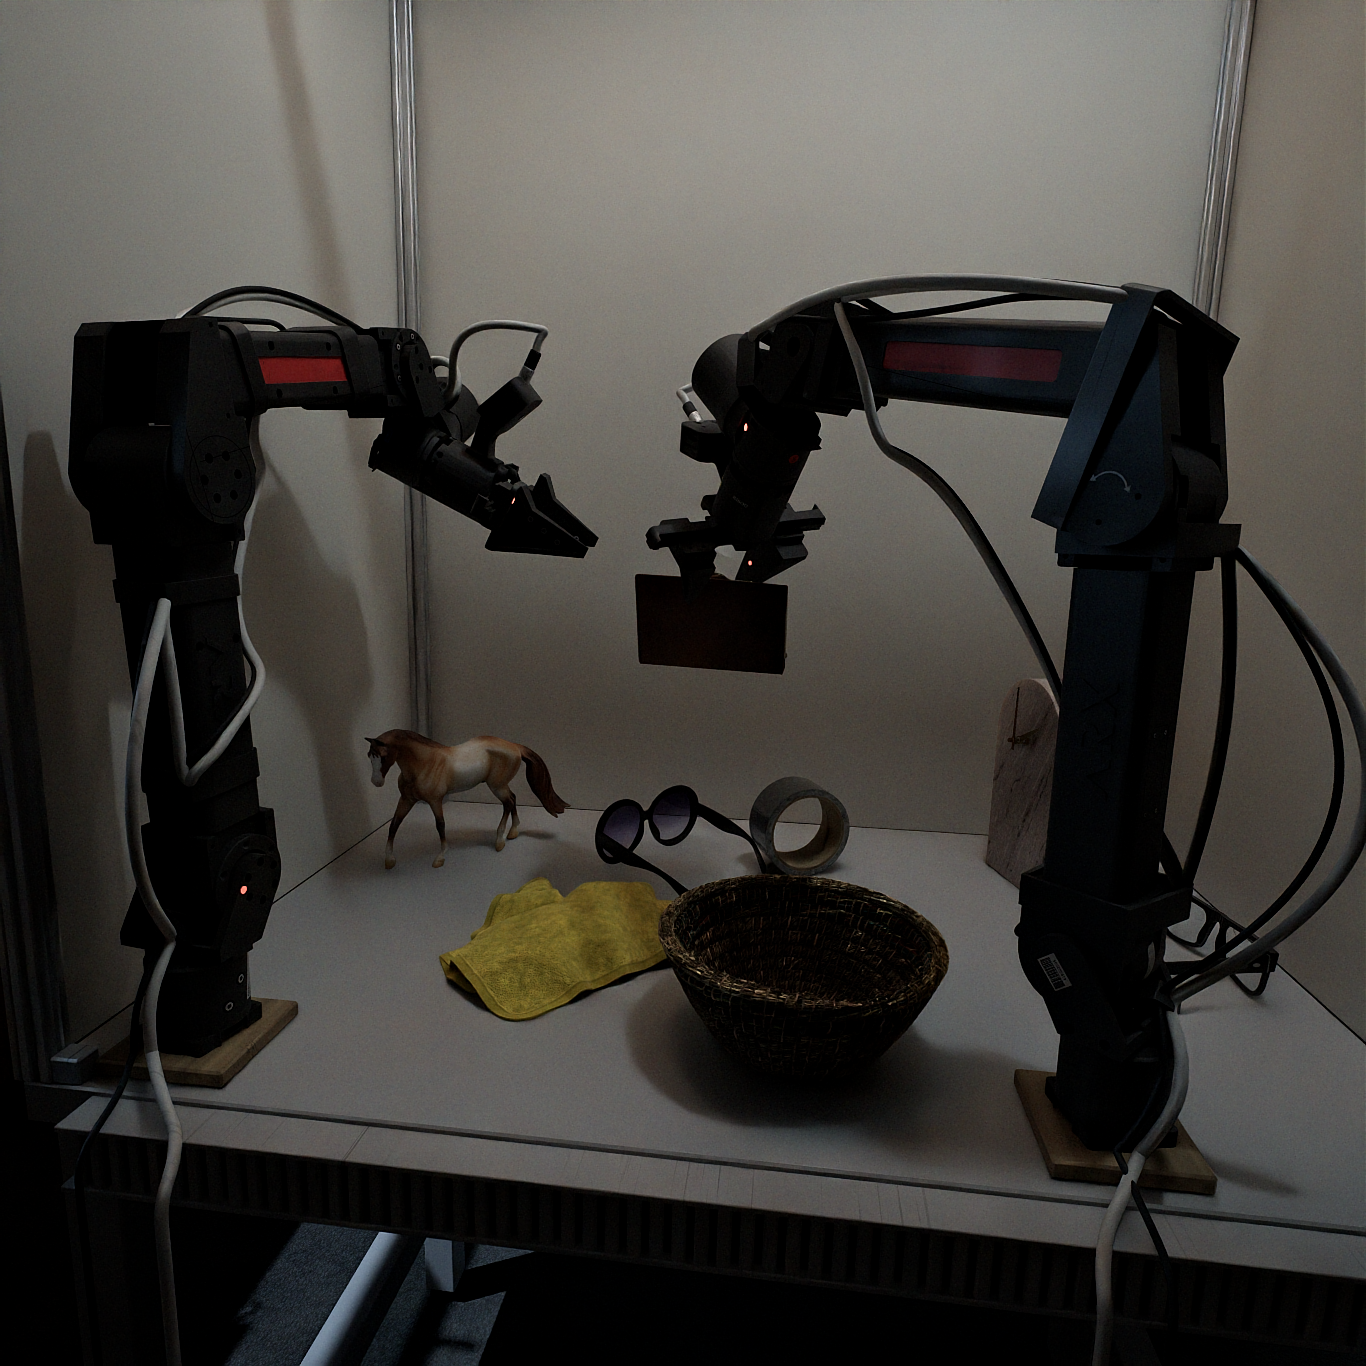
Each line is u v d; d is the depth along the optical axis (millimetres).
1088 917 490
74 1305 1194
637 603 822
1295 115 783
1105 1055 481
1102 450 451
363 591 966
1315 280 740
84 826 595
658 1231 481
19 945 540
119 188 600
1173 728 492
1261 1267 440
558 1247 490
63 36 550
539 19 964
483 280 1019
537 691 1096
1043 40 907
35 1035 547
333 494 895
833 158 951
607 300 1005
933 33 919
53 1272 1245
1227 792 848
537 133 984
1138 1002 532
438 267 1023
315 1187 504
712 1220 479
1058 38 905
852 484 1006
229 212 715
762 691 1060
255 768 591
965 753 1043
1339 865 456
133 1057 545
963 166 936
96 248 583
